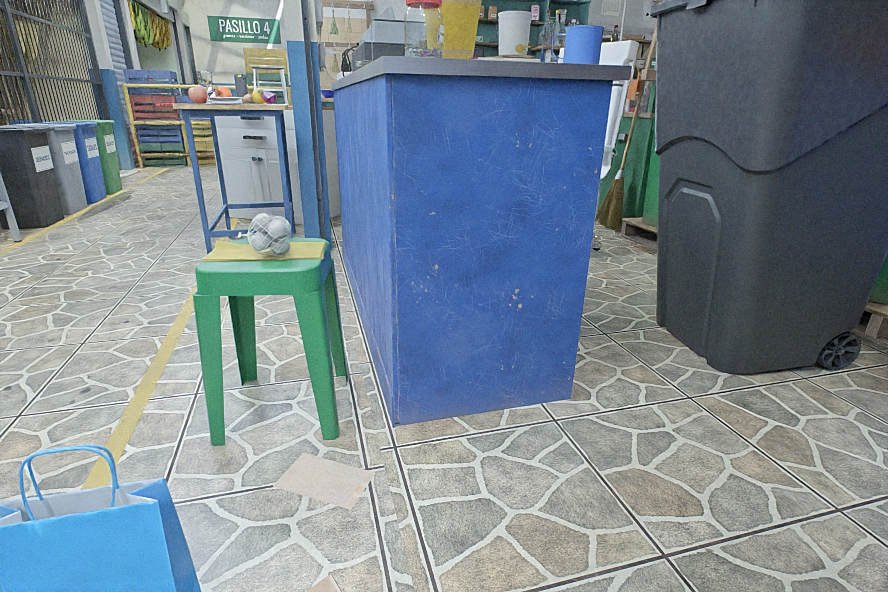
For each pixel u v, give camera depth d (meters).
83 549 0.669
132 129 6.057
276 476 1.128
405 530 0.990
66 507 0.699
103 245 2.897
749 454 1.221
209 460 1.175
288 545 0.952
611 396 1.458
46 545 0.656
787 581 0.893
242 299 1.407
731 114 1.319
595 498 1.077
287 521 1.007
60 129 3.493
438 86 1.020
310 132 2.598
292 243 1.256
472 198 1.130
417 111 1.027
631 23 6.622
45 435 1.254
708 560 0.933
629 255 2.846
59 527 0.654
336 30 5.368
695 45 1.419
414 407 1.301
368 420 1.332
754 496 1.089
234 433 1.272
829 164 1.293
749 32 1.210
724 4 1.278
